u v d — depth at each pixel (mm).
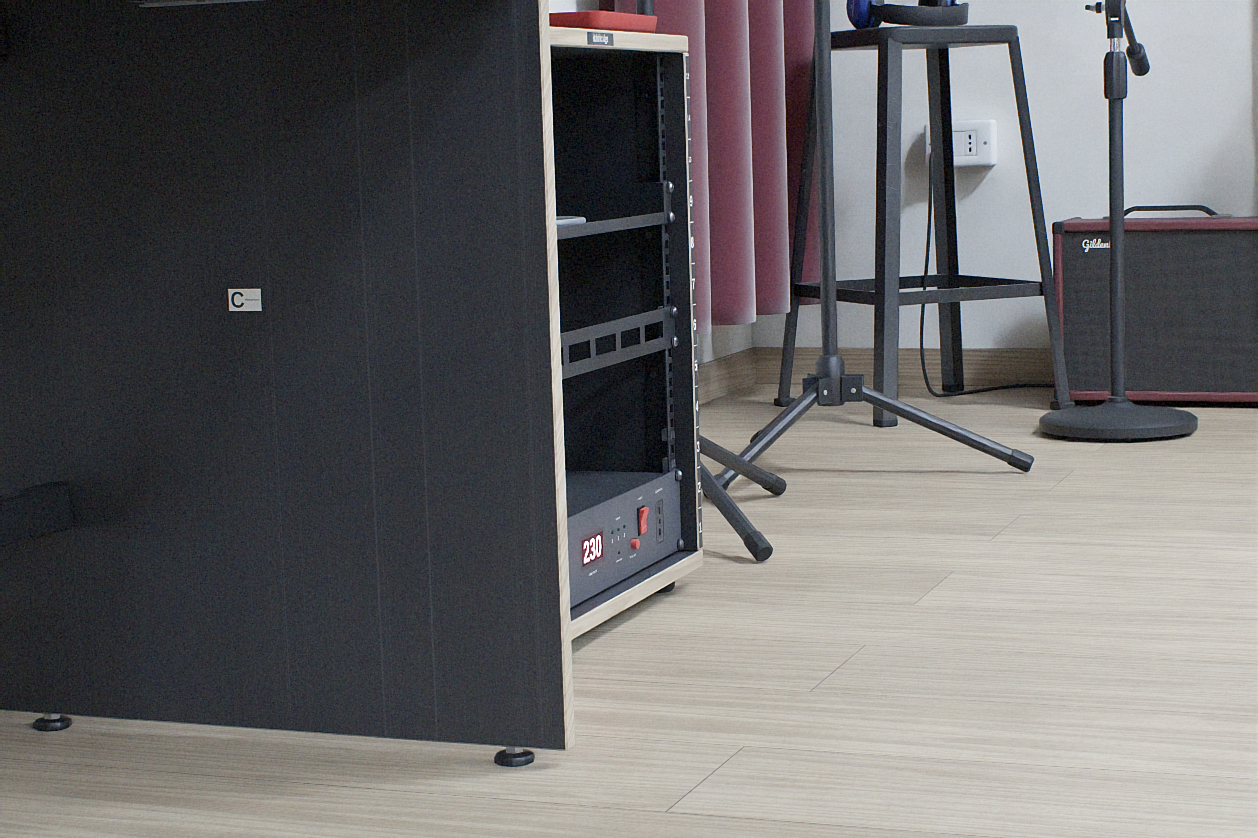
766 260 4011
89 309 1969
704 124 3687
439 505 1876
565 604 1856
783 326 4508
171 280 1937
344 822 1739
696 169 3674
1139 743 1884
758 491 3223
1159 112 4206
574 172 2565
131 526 1982
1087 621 2339
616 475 2531
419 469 1878
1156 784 1768
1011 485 3204
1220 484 3155
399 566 1896
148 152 1929
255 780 1860
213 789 1838
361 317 1879
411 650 1902
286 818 1754
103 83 1936
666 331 2517
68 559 2009
